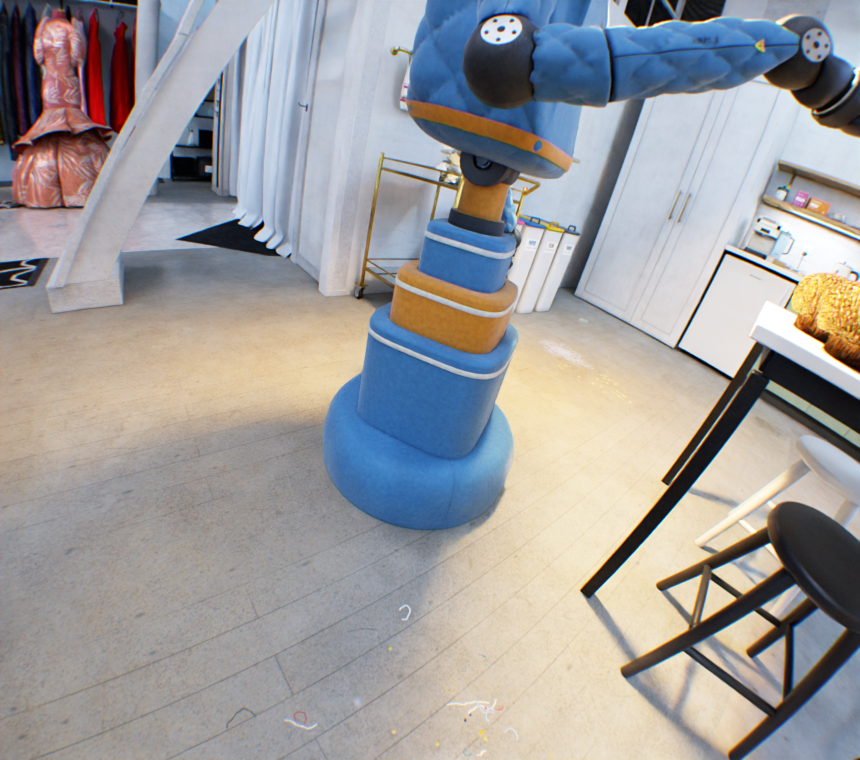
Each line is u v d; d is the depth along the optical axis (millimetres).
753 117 1967
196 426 1039
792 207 2161
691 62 258
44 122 2458
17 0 2549
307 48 1950
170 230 2624
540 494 1129
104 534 691
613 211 2947
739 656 739
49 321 1281
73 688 445
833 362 407
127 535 708
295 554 794
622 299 3070
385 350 837
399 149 1833
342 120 1613
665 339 2838
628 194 2818
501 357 823
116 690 470
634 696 646
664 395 1986
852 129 247
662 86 286
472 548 915
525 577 869
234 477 927
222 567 720
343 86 1556
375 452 884
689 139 2339
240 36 1224
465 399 818
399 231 2131
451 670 653
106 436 911
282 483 952
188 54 1156
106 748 396
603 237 3074
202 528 782
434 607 762
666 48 257
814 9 1714
